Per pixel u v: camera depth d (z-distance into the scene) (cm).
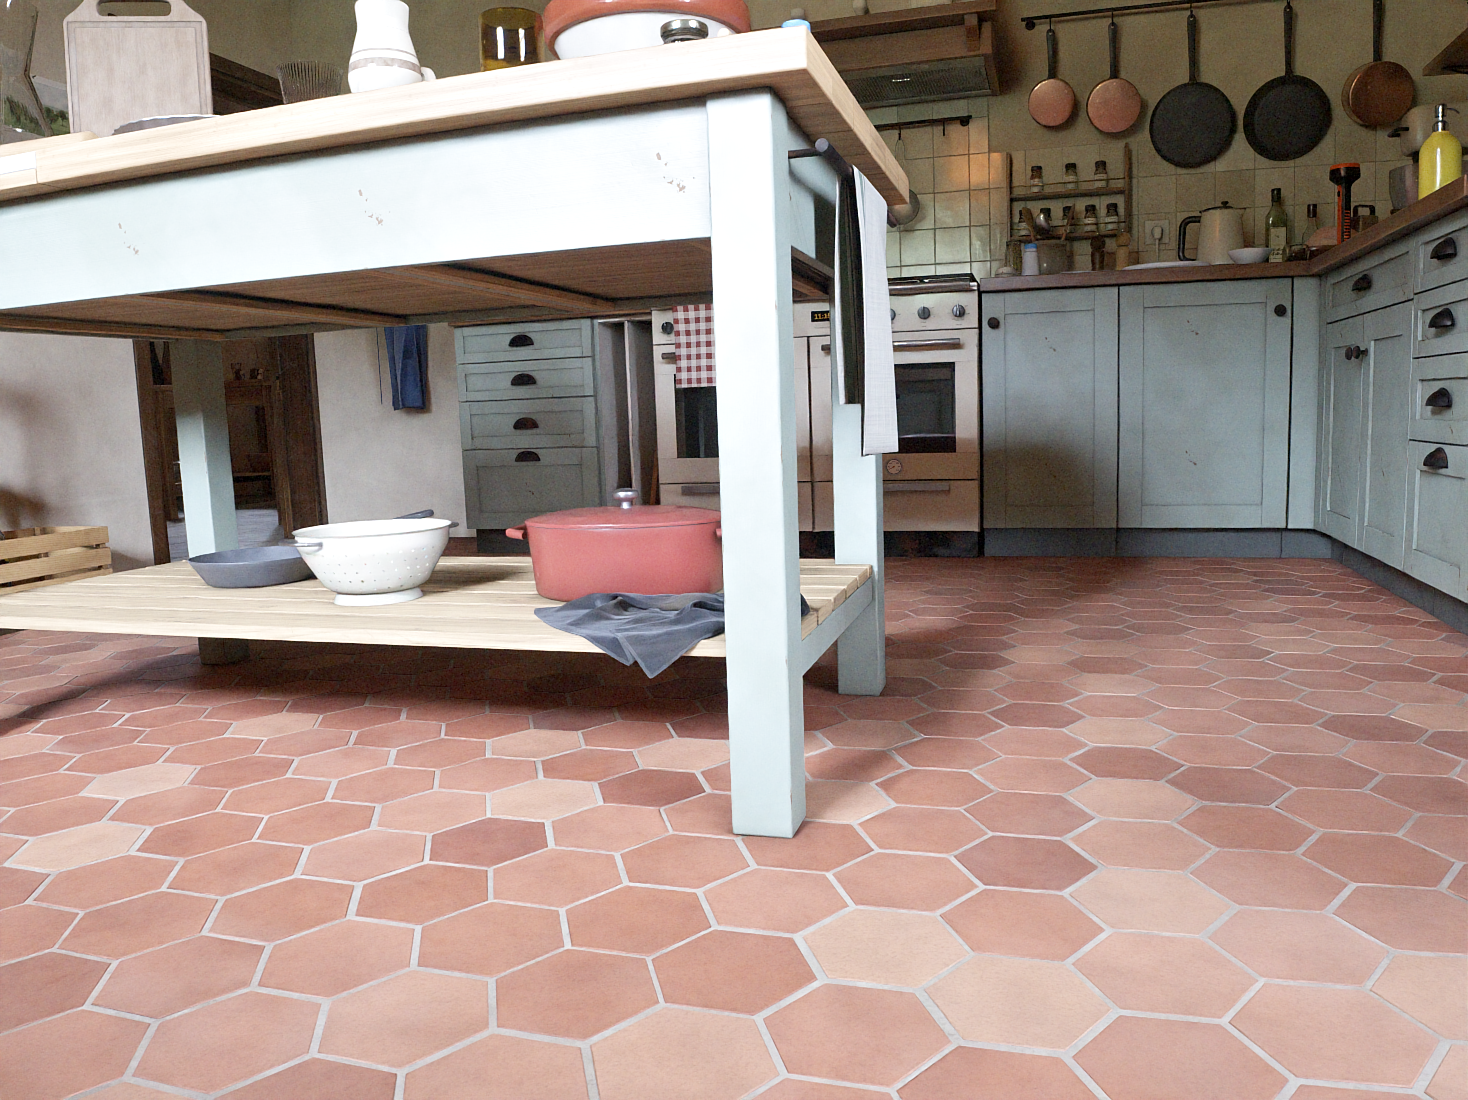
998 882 111.4
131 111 166.8
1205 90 349.7
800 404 352.4
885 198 177.7
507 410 389.4
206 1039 86.0
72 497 357.4
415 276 140.5
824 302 345.7
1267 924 99.4
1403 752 145.1
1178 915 102.2
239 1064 82.5
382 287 165.2
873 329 147.9
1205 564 319.2
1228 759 146.0
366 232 130.9
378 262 131.0
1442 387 207.9
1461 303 199.5
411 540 155.9
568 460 385.1
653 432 399.6
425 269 135.6
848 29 334.5
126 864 122.3
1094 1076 77.9
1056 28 370.2
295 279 151.5
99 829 133.5
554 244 123.9
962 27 332.1
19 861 123.4
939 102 384.5
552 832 129.7
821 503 355.7
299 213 133.3
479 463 395.8
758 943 100.4
